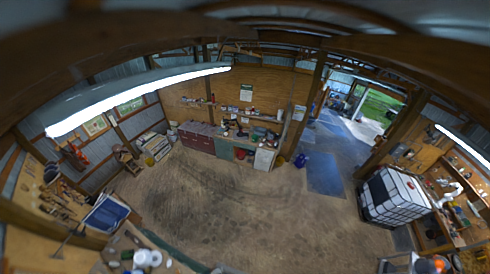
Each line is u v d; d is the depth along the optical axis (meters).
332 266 1.277
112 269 0.654
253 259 1.526
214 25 0.622
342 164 3.240
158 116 3.783
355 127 5.491
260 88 2.307
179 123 3.933
